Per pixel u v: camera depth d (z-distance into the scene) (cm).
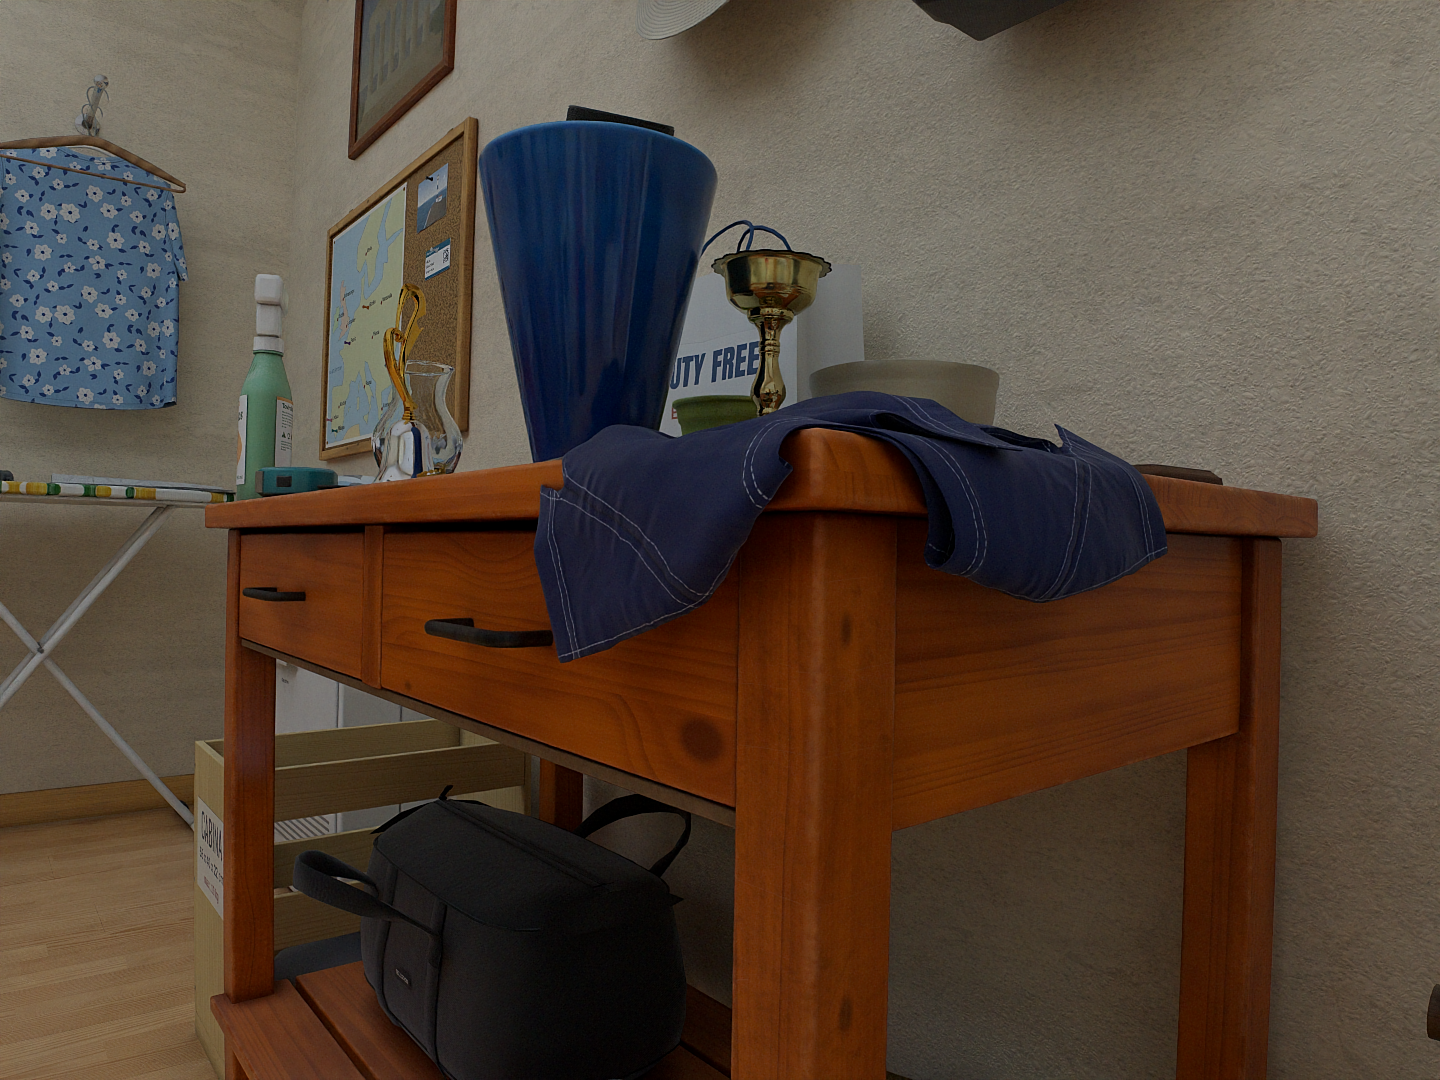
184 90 257.4
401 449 76.0
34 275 225.3
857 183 102.8
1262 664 63.6
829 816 36.1
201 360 261.2
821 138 107.2
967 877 89.5
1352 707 65.0
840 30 105.2
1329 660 66.3
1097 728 51.0
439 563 63.5
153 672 253.1
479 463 172.8
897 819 40.2
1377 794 63.6
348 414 225.8
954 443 37.6
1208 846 64.9
